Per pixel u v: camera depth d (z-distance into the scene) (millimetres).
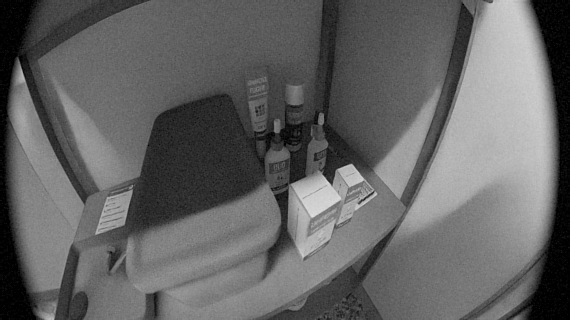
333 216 285
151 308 218
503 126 162
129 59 329
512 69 129
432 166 322
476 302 212
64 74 237
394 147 419
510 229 155
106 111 345
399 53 343
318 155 421
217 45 426
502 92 154
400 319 450
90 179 382
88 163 362
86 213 334
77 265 231
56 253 370
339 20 491
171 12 334
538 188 105
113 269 240
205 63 433
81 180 347
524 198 131
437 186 315
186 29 370
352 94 526
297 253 326
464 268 251
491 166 193
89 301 195
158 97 410
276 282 288
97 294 210
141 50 337
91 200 367
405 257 425
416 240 385
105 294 217
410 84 337
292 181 453
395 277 467
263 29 458
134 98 376
